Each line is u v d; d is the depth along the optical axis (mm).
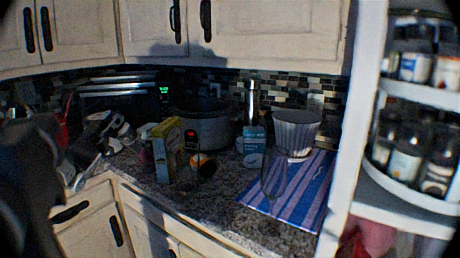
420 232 284
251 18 656
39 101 1077
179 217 682
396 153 333
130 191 809
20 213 192
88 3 904
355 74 286
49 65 846
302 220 547
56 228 710
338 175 339
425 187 297
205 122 835
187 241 661
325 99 910
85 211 795
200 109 1068
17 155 203
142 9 920
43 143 283
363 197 346
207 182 719
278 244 483
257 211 589
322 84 900
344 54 557
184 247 702
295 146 792
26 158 223
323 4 532
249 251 543
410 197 303
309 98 942
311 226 526
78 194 772
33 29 748
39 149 265
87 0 897
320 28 554
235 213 582
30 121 333
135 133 738
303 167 797
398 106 524
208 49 779
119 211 950
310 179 722
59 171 436
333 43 547
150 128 876
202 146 868
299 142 782
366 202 333
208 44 773
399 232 615
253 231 522
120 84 1029
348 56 553
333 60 561
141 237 884
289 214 570
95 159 587
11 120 337
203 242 610
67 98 996
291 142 790
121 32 1053
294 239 495
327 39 553
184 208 610
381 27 252
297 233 512
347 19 528
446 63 245
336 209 356
